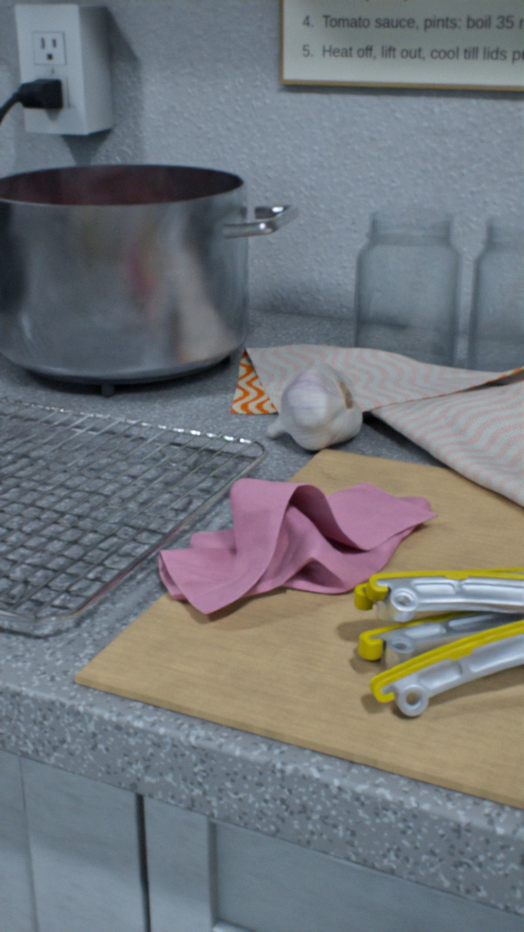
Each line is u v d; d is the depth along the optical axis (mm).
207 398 859
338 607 558
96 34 1047
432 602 489
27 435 790
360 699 486
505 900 428
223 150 1056
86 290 813
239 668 509
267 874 546
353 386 773
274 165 1040
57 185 968
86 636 544
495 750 453
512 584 499
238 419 817
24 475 725
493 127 943
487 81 924
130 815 561
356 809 444
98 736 493
